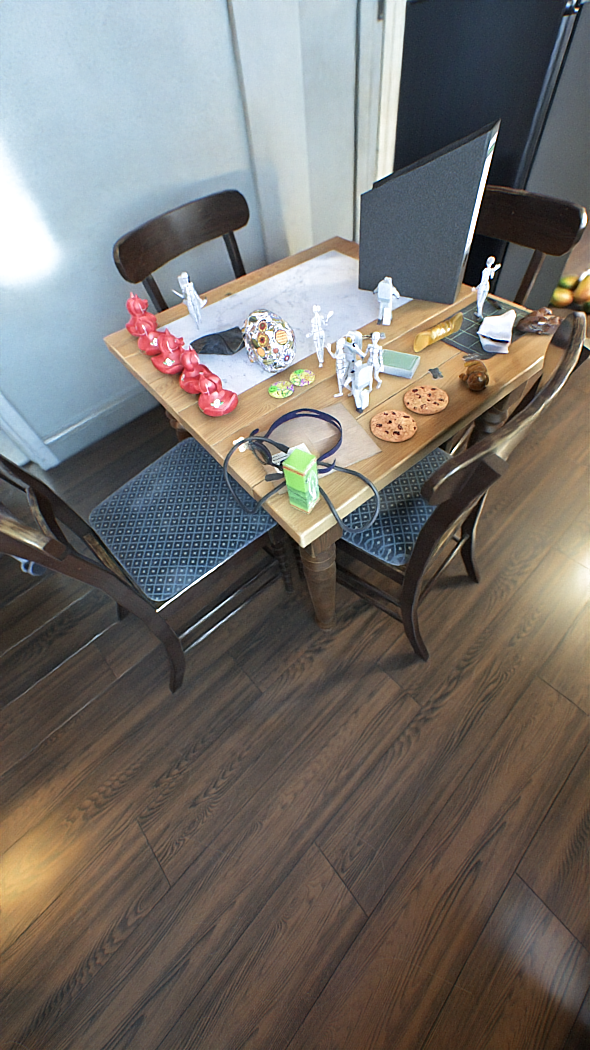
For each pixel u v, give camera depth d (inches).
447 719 45.83
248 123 65.78
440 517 28.51
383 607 47.71
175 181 63.72
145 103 56.48
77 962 37.11
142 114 56.85
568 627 50.80
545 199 41.07
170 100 58.15
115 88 53.75
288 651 51.76
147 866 40.34
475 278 54.81
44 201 54.70
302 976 35.42
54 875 40.61
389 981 34.92
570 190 51.84
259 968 35.88
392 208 37.02
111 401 76.31
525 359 35.10
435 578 46.38
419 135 50.80
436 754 43.93
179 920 37.97
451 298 40.68
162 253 48.01
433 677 48.59
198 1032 34.25
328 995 34.74
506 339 35.51
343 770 43.72
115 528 41.01
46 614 57.31
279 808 42.18
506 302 40.72
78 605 57.77
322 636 52.57
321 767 44.03
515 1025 33.28
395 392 33.78
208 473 44.37
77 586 59.61
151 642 53.77
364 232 39.67
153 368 38.55
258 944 36.68
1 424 65.78
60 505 39.56
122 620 55.92
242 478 29.49
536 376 79.63
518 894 37.31
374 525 38.87
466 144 31.72
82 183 56.32
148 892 39.25
